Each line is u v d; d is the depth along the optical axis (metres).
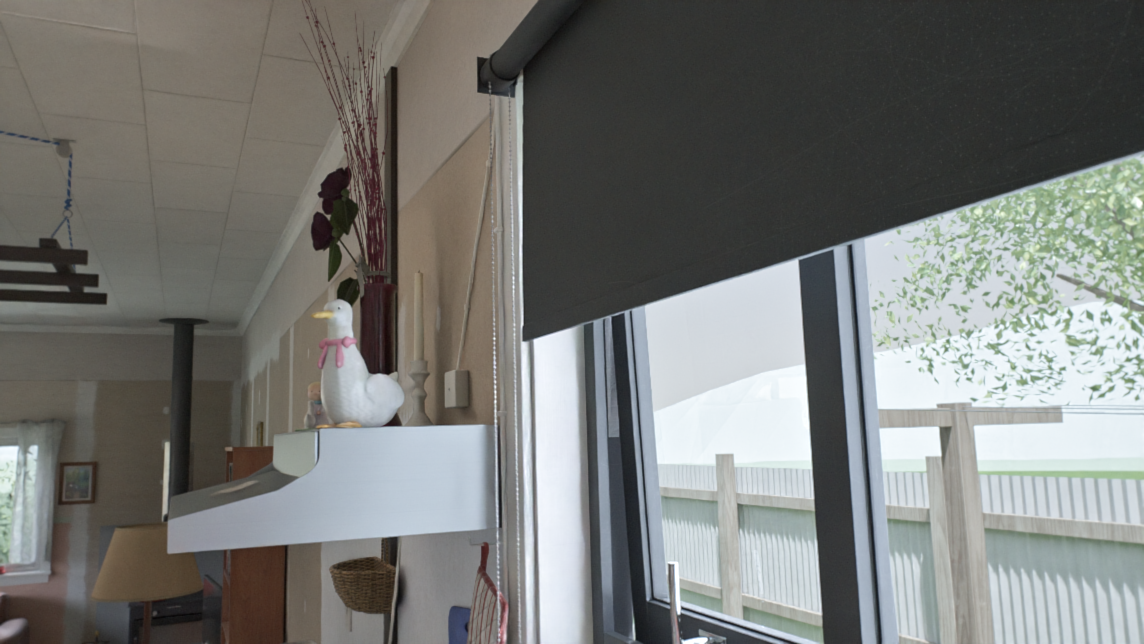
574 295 1.092
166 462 6.899
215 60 2.280
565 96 1.152
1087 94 0.476
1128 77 0.455
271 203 3.645
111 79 2.378
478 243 1.556
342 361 1.317
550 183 1.181
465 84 1.661
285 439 1.570
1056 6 0.495
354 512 1.238
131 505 7.037
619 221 0.985
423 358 1.700
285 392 4.335
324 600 3.009
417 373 1.678
